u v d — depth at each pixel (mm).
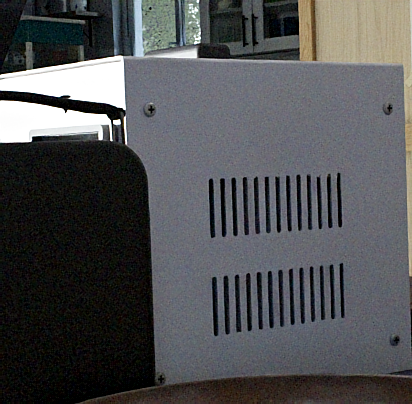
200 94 527
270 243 551
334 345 575
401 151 601
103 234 439
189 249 524
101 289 439
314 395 438
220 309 534
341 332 578
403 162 602
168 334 517
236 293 704
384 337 595
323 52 3020
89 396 438
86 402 406
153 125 512
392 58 2890
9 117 596
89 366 437
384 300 595
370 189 588
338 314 576
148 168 511
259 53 6354
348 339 580
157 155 513
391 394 431
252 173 544
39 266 428
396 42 2881
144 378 447
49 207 430
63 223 432
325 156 571
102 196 439
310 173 565
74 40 4932
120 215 442
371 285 589
